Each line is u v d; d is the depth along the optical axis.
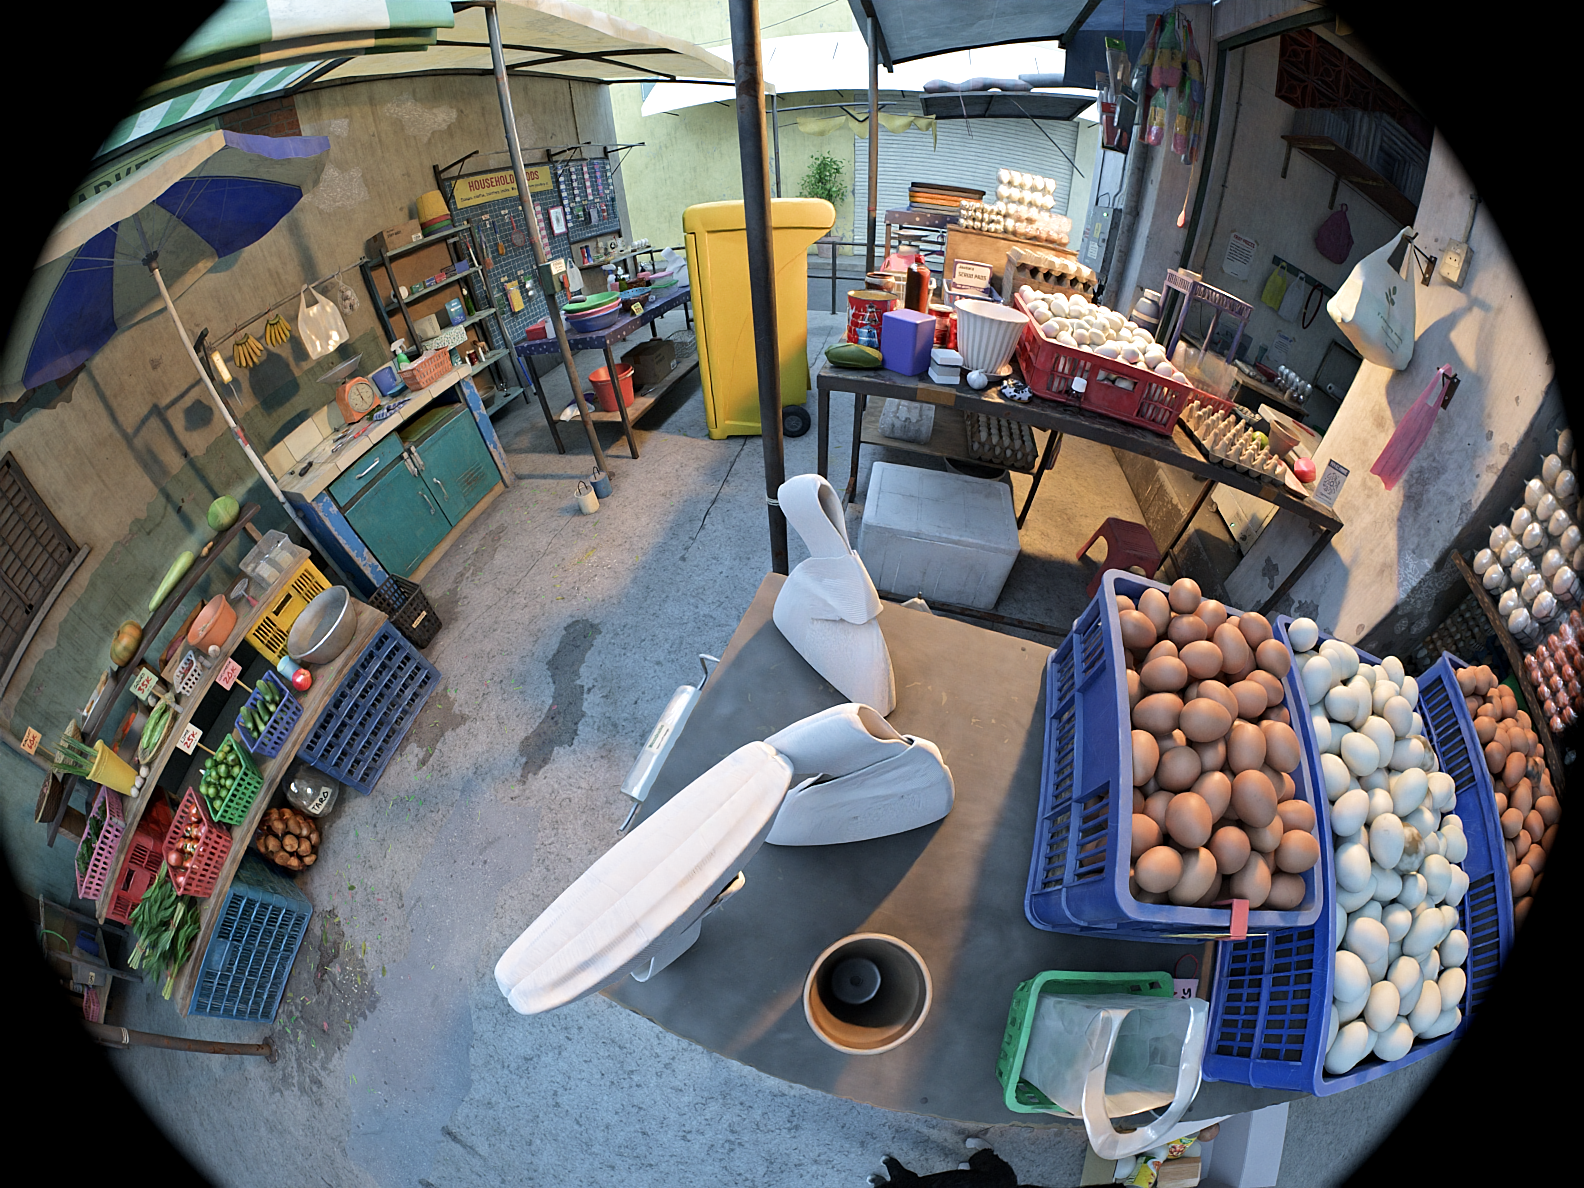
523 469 2.516
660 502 2.162
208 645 0.814
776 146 2.925
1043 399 0.915
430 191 1.818
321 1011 0.634
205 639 0.797
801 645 0.607
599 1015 0.829
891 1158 0.543
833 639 0.539
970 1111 0.250
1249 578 1.117
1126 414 0.842
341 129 0.967
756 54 0.373
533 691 1.497
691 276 1.780
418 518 1.818
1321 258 0.929
